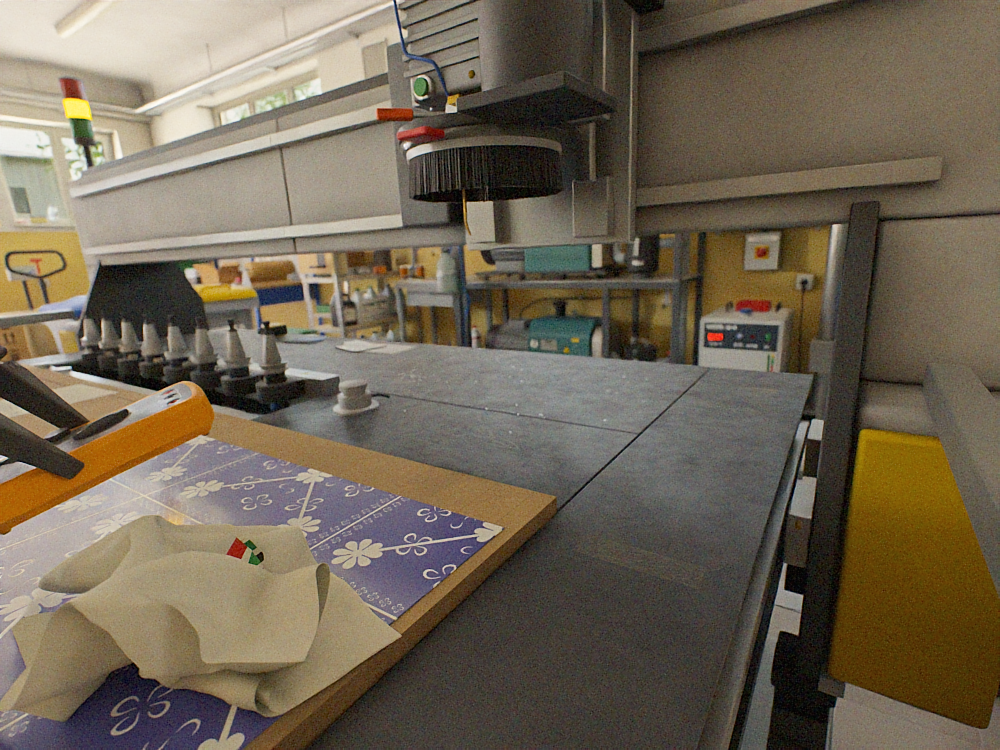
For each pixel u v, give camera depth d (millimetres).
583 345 3383
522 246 744
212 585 284
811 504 591
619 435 671
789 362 3219
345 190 975
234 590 290
